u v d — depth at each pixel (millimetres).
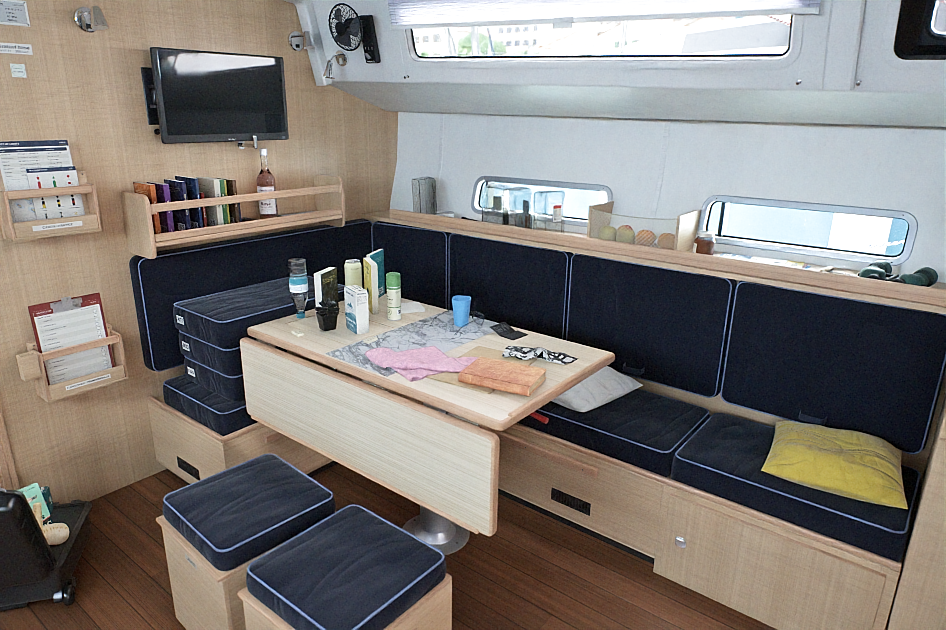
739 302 2212
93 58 2196
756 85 1937
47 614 1943
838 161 2269
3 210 2032
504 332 2196
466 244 2917
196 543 1652
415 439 1748
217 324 2248
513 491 2471
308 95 2896
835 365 2060
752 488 1889
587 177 2842
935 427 1991
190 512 1721
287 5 2724
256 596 1500
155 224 2343
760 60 1894
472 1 2304
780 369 2171
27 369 2146
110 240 2360
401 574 1503
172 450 2540
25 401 2248
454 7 2348
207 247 2594
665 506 2064
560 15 2152
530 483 2407
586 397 2254
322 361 1985
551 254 2648
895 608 1698
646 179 2689
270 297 2498
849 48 1742
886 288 1904
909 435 1981
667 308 2375
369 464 1907
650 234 2457
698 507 1970
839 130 2251
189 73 2366
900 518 1729
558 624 1930
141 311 2449
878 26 1704
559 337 2721
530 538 2314
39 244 2184
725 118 2278
